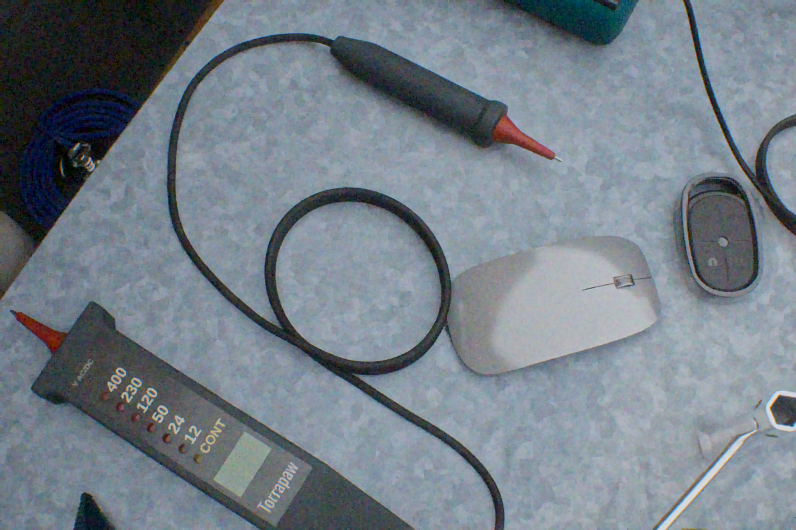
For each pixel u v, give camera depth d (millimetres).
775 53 580
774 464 507
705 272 523
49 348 506
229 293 526
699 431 512
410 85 547
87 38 907
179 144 559
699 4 589
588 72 574
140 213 546
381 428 512
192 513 498
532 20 584
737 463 507
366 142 560
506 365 508
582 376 520
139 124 562
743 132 564
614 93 570
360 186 552
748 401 517
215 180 552
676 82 573
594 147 560
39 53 903
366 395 517
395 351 524
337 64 574
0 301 530
